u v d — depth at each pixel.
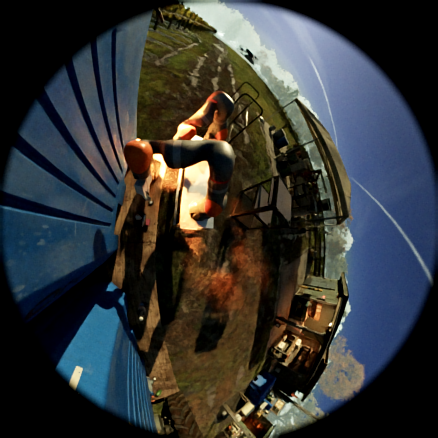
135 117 0.422
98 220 0.341
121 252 0.679
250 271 2.369
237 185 2.414
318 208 6.899
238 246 2.217
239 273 2.155
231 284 2.007
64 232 0.140
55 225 0.109
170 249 1.435
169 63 1.452
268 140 4.259
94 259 0.297
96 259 0.315
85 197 0.228
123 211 0.722
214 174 0.447
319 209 6.827
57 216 0.118
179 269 1.472
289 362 1.988
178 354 1.115
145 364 0.497
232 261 2.074
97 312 0.268
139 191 0.504
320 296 3.527
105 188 0.384
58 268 0.106
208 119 0.632
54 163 0.079
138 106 1.162
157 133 1.413
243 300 2.143
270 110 6.764
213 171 0.435
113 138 0.301
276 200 1.288
